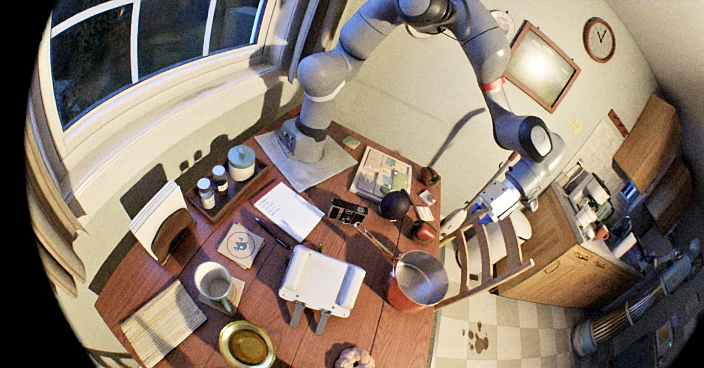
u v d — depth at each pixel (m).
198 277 0.286
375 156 0.969
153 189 0.395
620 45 0.802
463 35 0.434
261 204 0.570
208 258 0.384
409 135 1.530
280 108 1.054
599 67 0.948
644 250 1.187
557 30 0.947
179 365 0.147
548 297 1.325
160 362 0.117
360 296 0.497
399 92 1.394
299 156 0.759
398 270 0.602
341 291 0.431
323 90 0.594
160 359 0.121
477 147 1.462
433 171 0.962
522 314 1.363
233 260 0.413
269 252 0.484
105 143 0.219
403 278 0.586
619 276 1.076
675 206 0.815
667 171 0.974
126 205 0.289
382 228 0.707
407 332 0.453
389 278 0.519
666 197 0.909
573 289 1.228
